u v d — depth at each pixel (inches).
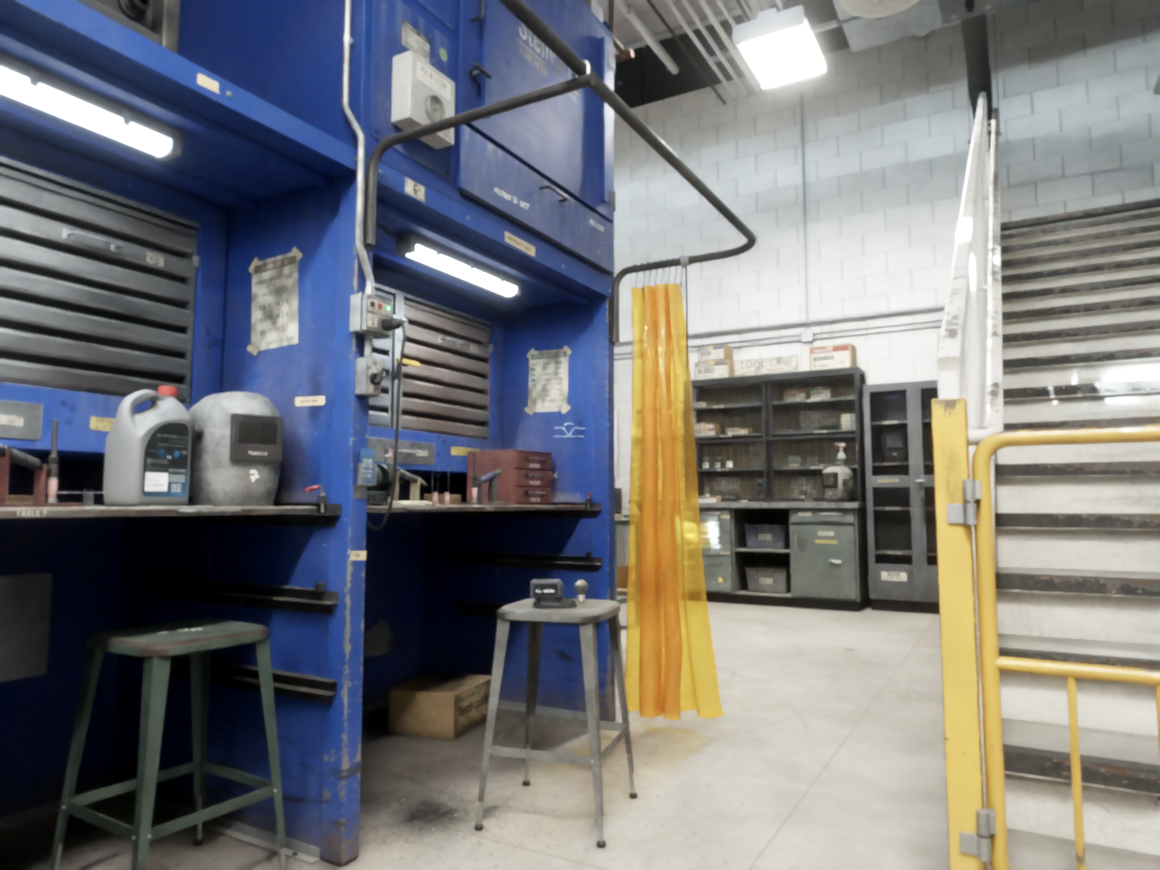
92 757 94.53
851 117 292.69
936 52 279.41
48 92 63.68
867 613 252.38
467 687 123.46
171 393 75.51
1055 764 67.35
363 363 80.41
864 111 290.48
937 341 272.07
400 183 88.19
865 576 265.83
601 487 130.45
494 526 140.91
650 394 325.51
